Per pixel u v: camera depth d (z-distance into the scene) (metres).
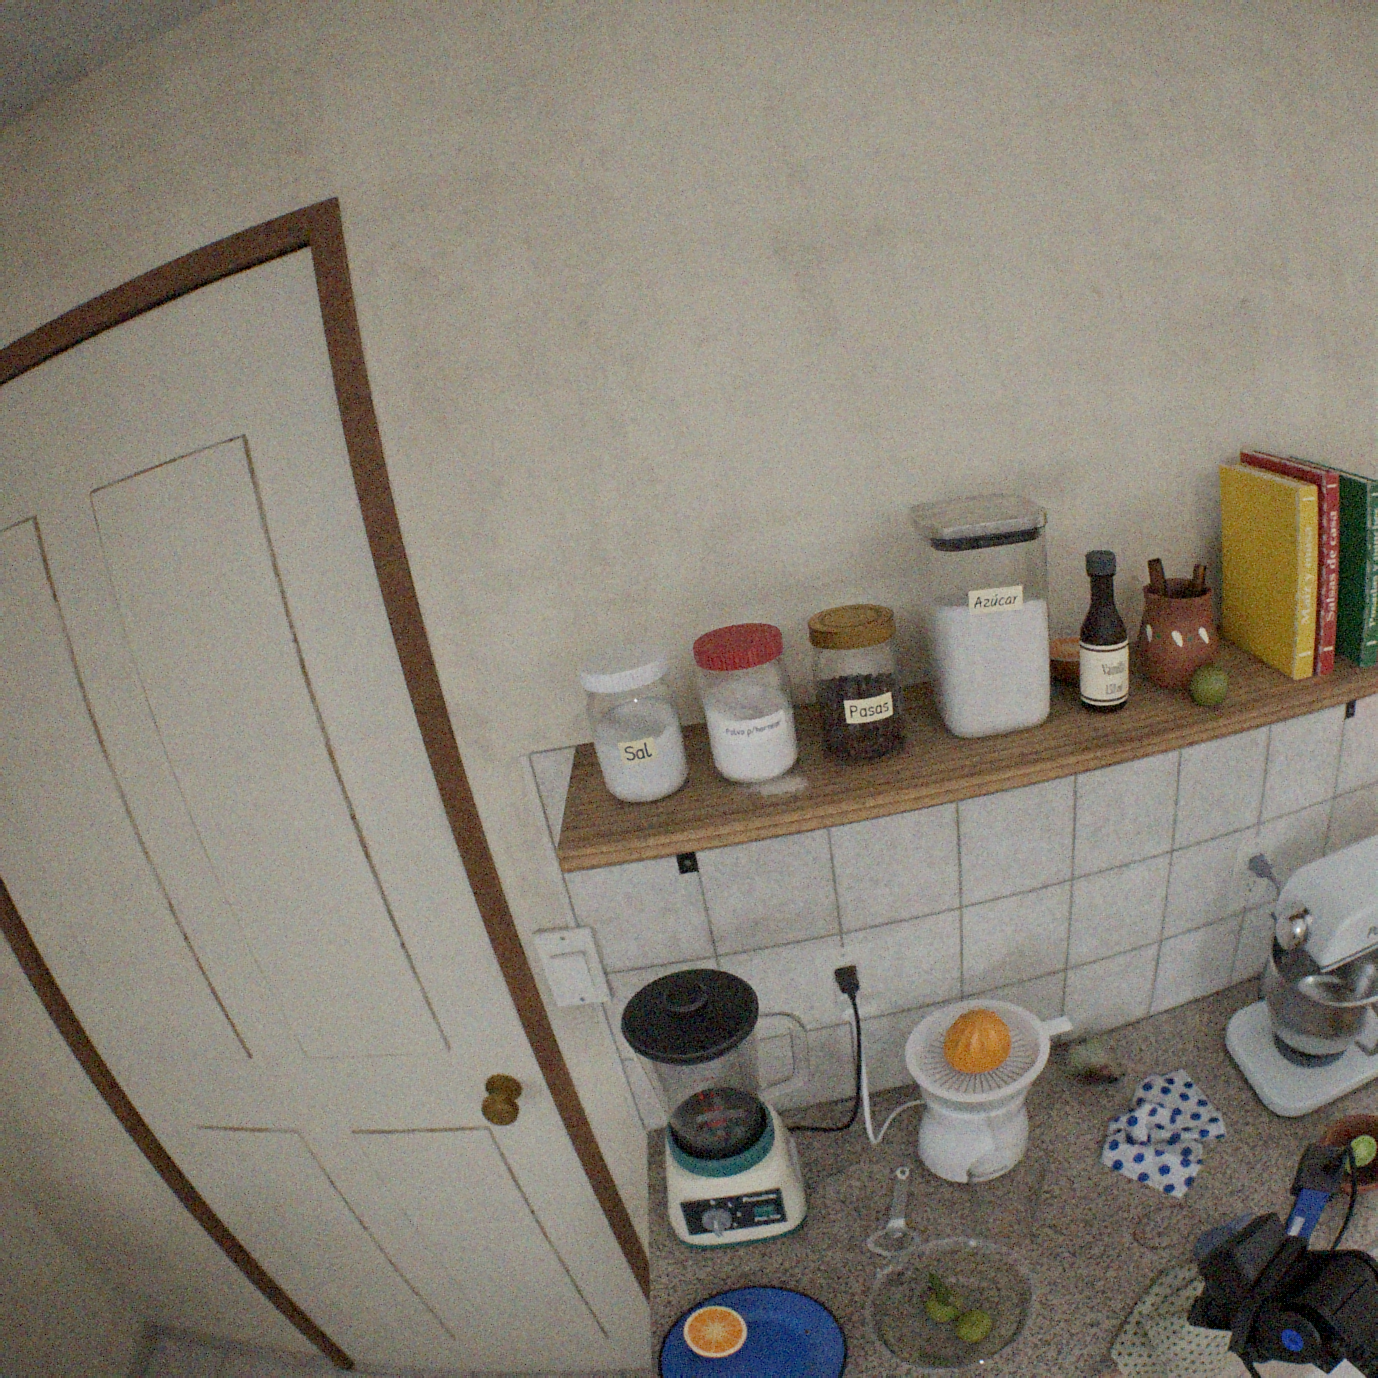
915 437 0.862
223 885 1.012
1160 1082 1.020
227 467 0.839
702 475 0.866
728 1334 0.790
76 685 0.908
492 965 1.075
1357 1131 0.786
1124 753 0.750
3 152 0.649
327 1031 1.099
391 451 0.837
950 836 1.017
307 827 0.988
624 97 0.727
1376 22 0.652
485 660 0.918
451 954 1.067
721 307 0.809
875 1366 0.743
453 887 1.032
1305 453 0.880
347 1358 1.490
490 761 0.957
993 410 0.855
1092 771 1.000
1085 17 0.695
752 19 0.701
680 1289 0.893
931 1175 0.998
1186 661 0.787
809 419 0.852
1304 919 0.864
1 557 0.843
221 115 0.688
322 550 0.886
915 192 0.774
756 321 0.816
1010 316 0.821
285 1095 1.154
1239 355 0.838
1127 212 0.781
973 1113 0.916
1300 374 0.845
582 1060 1.112
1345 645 0.791
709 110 0.737
